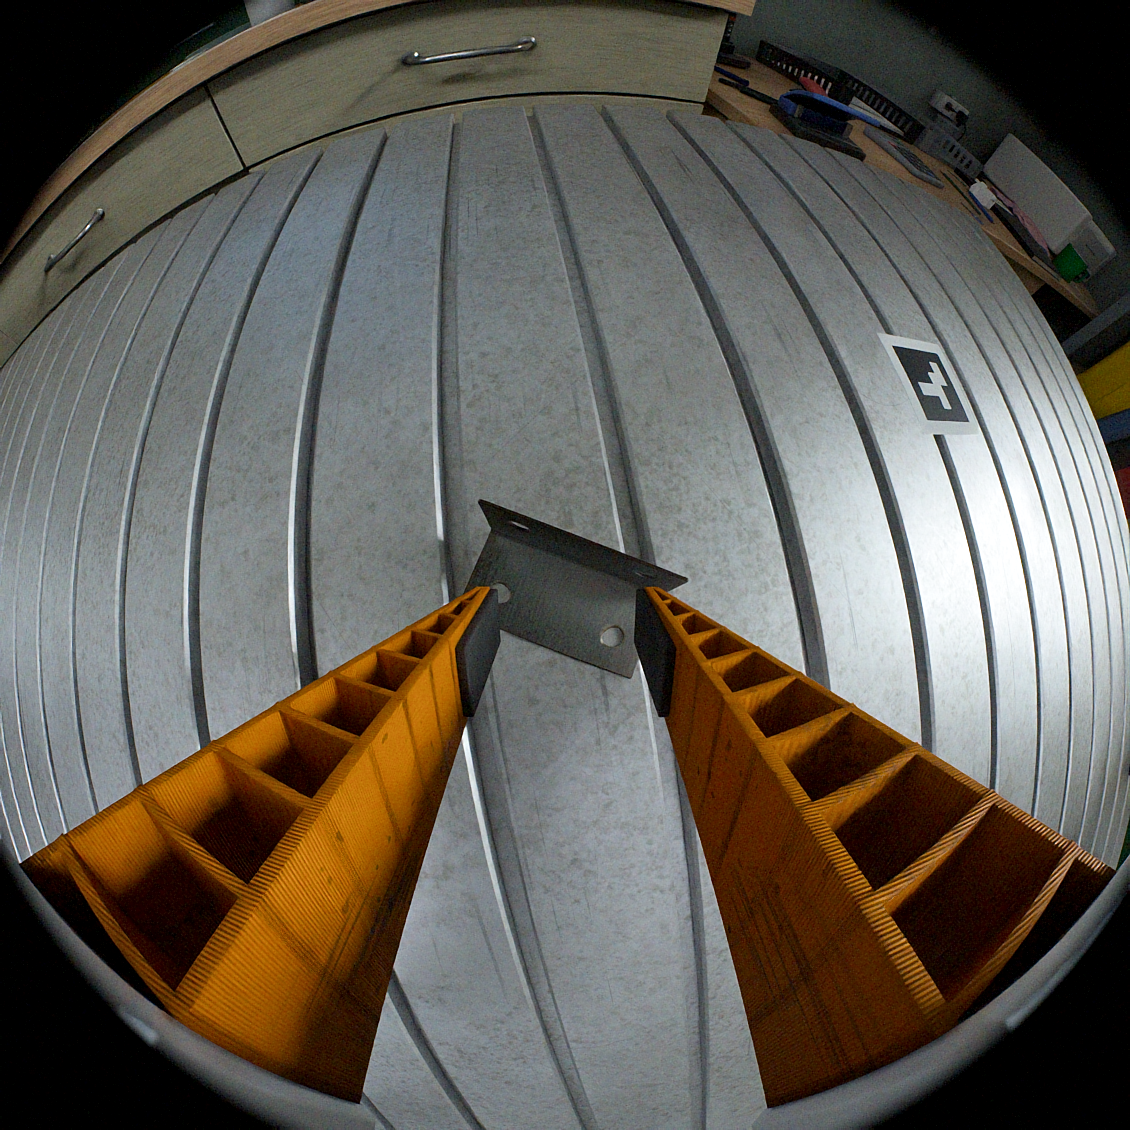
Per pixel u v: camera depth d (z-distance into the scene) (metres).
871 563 0.144
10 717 0.091
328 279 0.163
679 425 0.151
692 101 0.317
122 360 0.152
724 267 0.174
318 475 0.140
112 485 0.133
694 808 0.050
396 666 0.055
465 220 0.173
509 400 0.149
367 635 0.129
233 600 0.128
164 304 0.160
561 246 0.185
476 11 0.167
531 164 0.190
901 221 0.217
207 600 0.127
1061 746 0.128
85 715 0.107
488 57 0.231
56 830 0.082
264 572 0.131
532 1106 0.079
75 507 0.129
